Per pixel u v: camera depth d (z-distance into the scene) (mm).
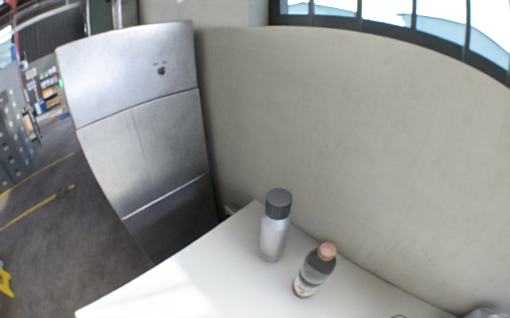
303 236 566
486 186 163
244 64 489
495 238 139
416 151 268
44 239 1023
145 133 525
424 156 258
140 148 530
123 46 378
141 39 404
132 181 544
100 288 864
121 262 1083
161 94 517
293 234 575
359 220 414
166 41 457
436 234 264
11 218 1023
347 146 375
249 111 550
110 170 475
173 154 628
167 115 559
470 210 195
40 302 525
